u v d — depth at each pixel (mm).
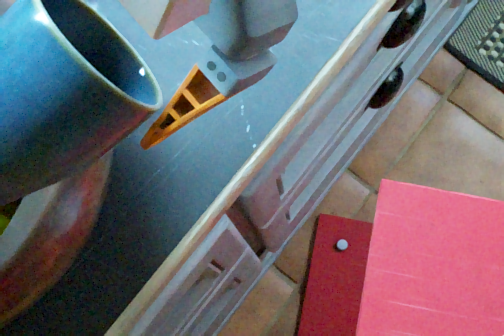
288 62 791
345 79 957
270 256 1589
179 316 1082
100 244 750
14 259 620
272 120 777
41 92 373
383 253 805
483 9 1756
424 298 794
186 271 899
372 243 807
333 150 1268
